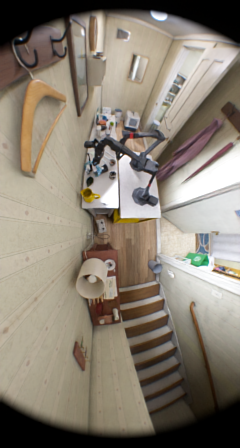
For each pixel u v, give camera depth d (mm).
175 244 1837
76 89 213
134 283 1580
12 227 130
